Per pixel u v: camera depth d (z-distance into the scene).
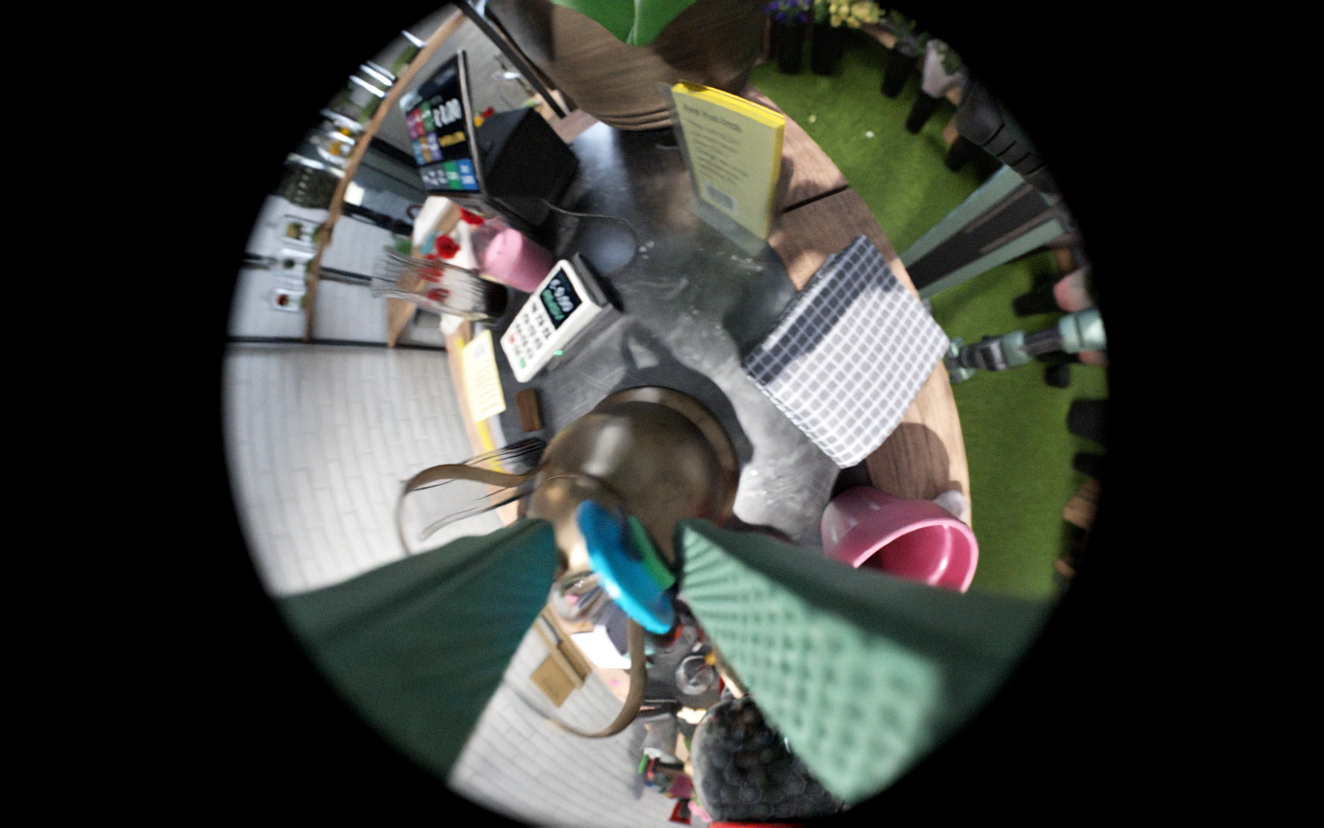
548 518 0.147
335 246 0.522
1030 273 0.562
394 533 0.572
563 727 0.056
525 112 0.192
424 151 0.178
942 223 0.349
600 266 0.314
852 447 0.185
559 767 0.444
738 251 0.263
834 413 0.187
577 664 0.895
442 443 0.907
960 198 0.679
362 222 0.644
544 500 0.155
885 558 0.201
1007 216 0.185
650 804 0.481
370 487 0.555
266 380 0.262
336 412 0.506
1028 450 0.645
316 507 0.350
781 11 0.426
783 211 0.250
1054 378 0.504
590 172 0.312
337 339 0.528
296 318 0.376
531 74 0.256
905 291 0.166
